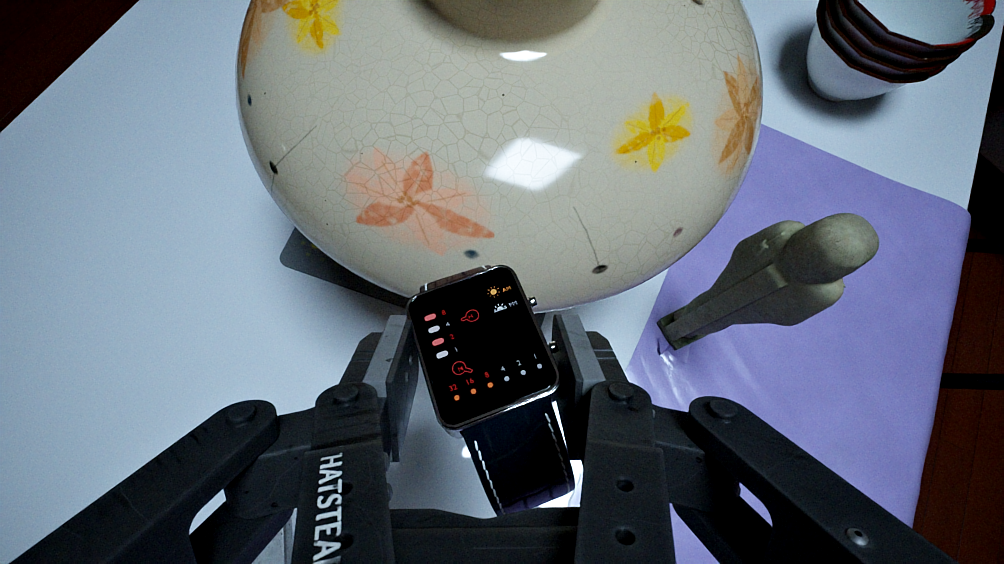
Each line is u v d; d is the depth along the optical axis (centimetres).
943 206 44.0
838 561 6.8
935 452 106.4
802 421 37.5
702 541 9.4
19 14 132.8
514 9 17.8
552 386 12.0
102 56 45.5
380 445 7.7
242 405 9.3
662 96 19.9
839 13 40.5
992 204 128.2
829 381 38.7
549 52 19.6
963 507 103.0
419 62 19.4
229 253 39.8
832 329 40.1
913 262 42.1
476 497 34.7
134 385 36.1
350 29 20.0
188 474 7.8
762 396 38.0
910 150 46.5
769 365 38.9
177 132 43.2
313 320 38.3
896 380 38.5
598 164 19.1
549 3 17.7
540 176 18.8
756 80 22.8
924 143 46.9
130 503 7.3
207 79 45.2
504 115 18.9
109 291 38.3
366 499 6.7
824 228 21.9
